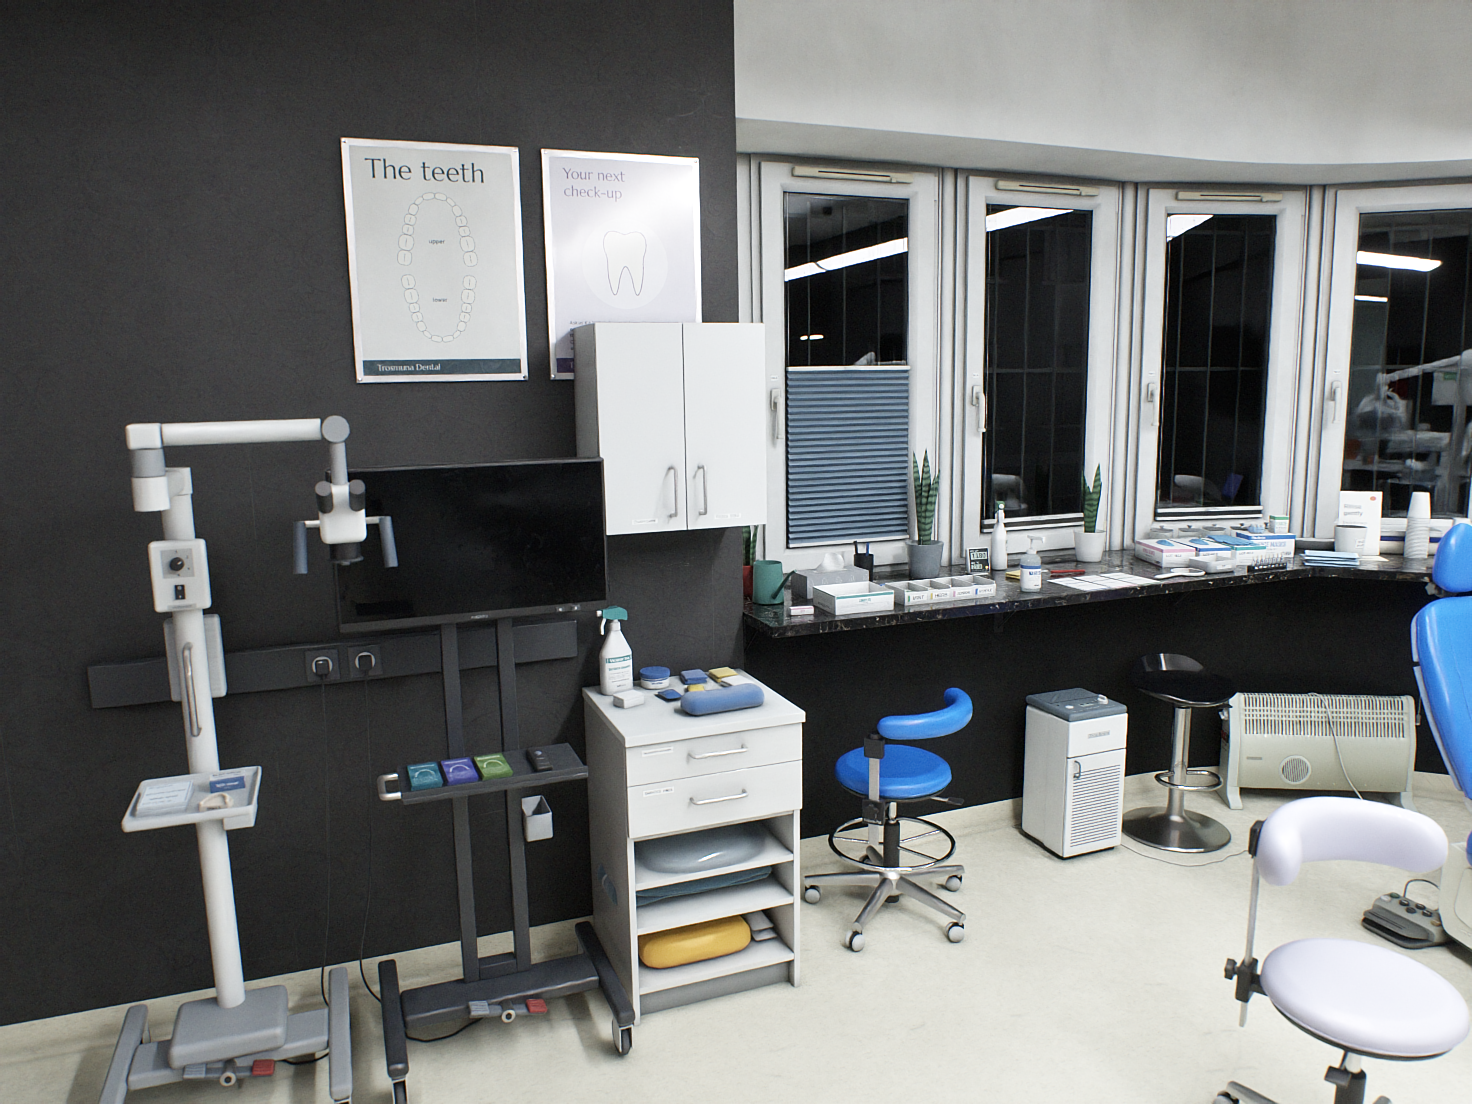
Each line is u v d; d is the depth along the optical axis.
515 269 2.793
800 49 3.005
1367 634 4.137
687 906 2.843
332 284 2.645
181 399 2.557
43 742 2.552
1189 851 3.706
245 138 2.523
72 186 2.405
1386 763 4.008
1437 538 3.947
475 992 2.655
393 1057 2.400
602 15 2.789
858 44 3.068
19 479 2.453
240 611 2.678
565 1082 2.538
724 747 2.717
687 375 2.744
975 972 2.987
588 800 3.095
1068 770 3.599
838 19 3.034
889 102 3.132
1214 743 4.261
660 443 2.745
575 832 3.107
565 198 2.813
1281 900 3.349
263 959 2.826
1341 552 3.809
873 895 3.234
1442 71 3.562
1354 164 3.678
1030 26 3.270
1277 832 2.026
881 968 3.020
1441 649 3.024
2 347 2.401
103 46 2.385
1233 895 3.393
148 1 2.404
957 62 3.195
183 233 2.504
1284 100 3.626
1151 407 4.135
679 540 3.092
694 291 2.983
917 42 3.136
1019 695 3.932
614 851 2.822
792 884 2.891
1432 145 3.608
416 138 2.666
